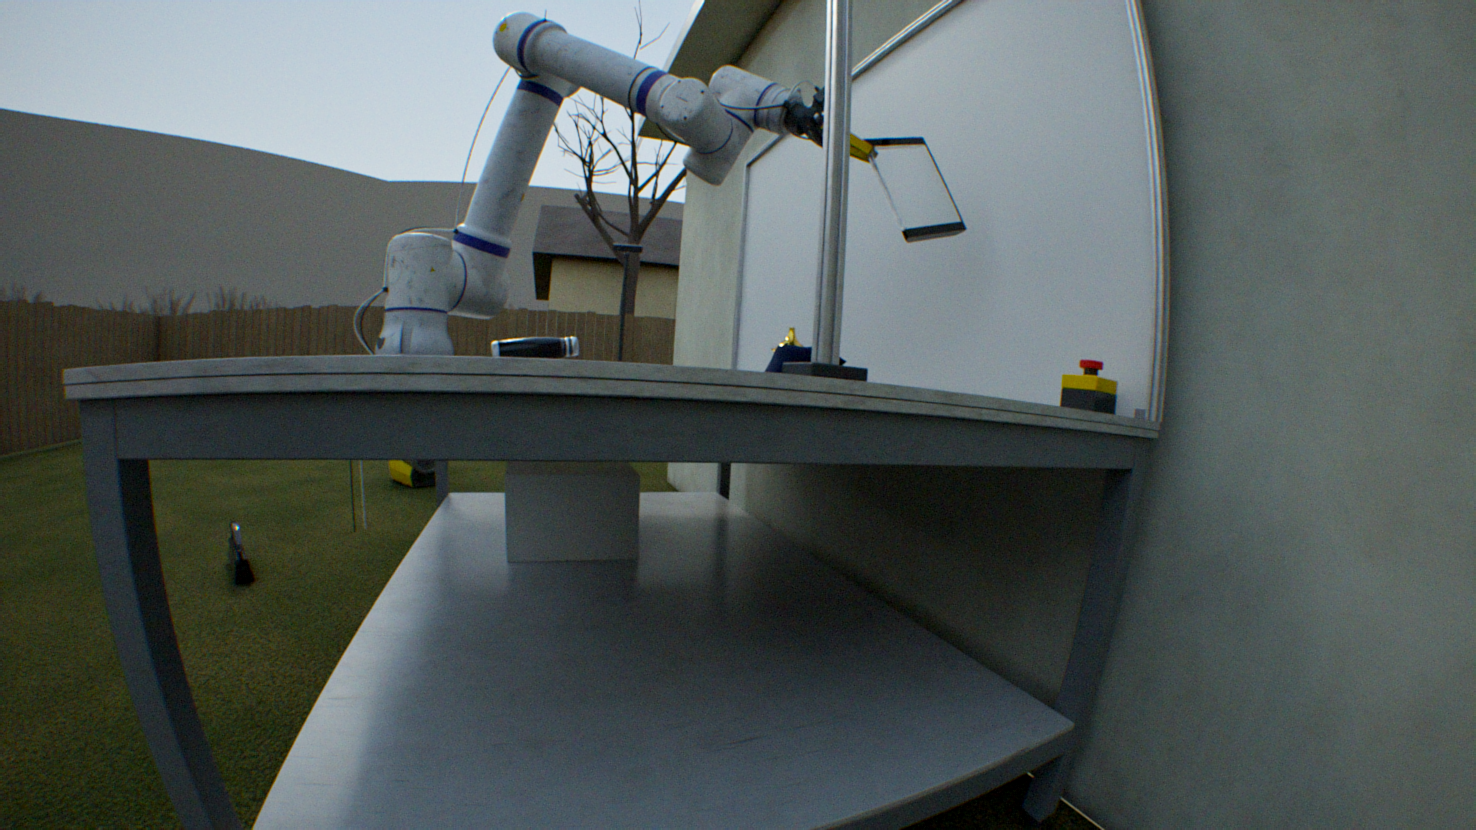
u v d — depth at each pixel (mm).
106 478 242
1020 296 943
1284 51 396
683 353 3553
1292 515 511
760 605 1221
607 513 1423
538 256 9418
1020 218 923
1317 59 351
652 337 7947
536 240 9585
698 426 428
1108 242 744
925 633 1104
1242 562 586
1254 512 571
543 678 828
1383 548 371
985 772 665
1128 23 602
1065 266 836
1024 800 821
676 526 1839
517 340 1365
